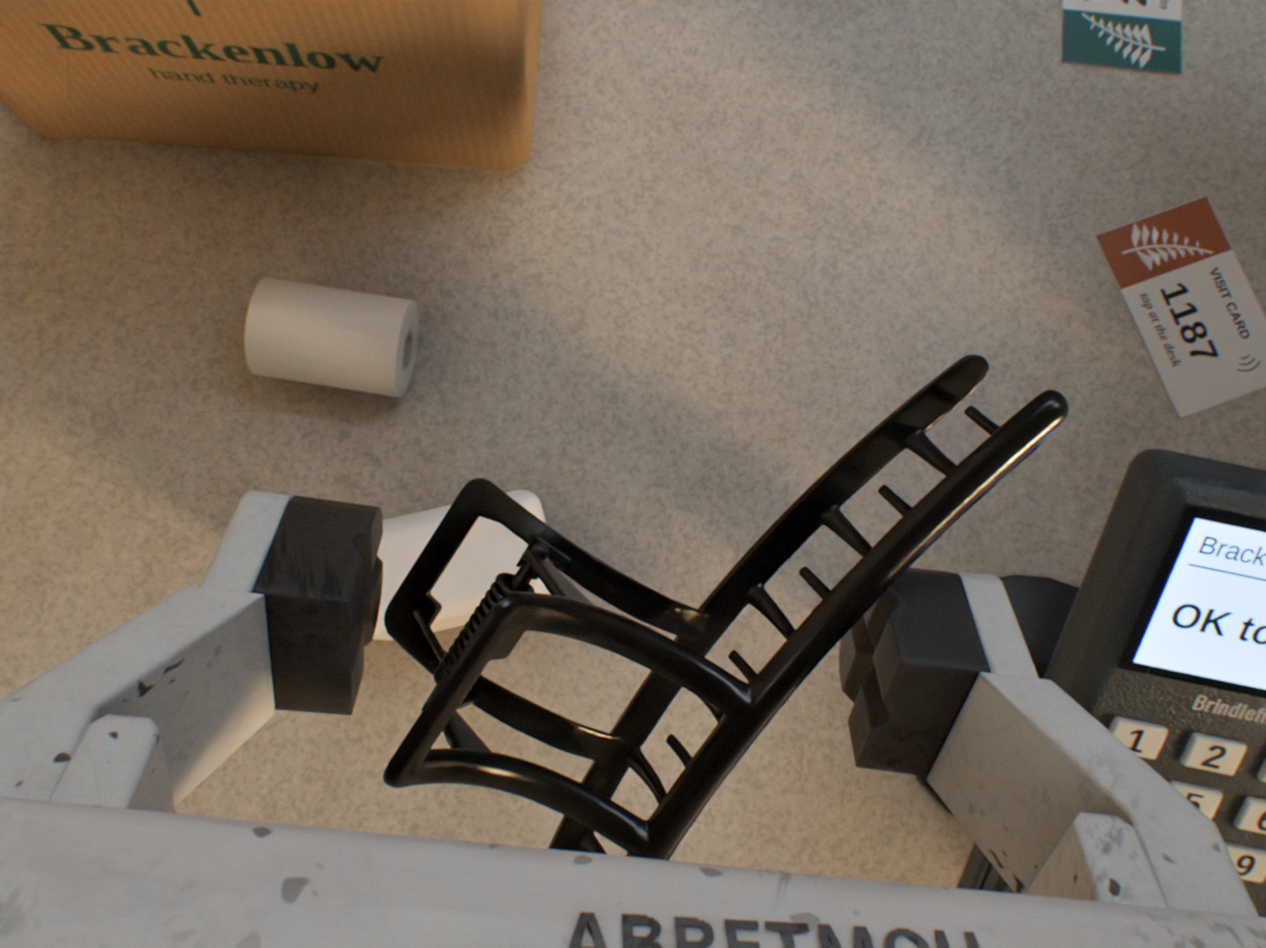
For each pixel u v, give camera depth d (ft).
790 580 1.421
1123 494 0.967
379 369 1.339
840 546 1.431
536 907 0.245
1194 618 0.935
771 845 1.364
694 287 1.485
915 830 1.373
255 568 0.357
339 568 0.363
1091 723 0.349
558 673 1.390
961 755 0.379
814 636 0.373
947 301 1.495
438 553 0.426
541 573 0.367
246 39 1.214
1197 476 0.907
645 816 1.364
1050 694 0.358
